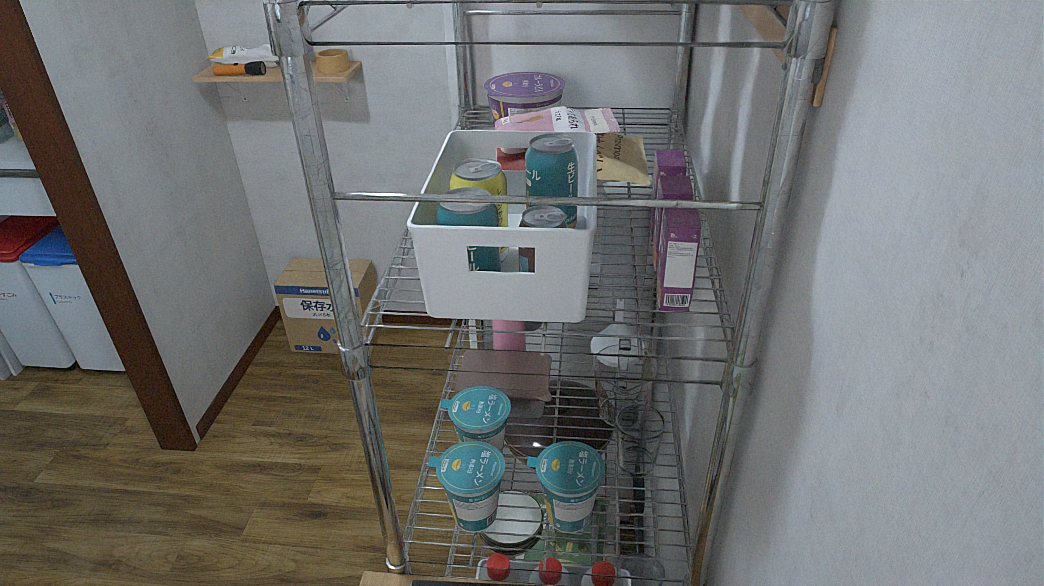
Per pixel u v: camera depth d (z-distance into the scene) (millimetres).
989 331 302
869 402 429
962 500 318
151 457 2251
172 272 2125
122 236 1885
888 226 411
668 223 707
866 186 446
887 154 415
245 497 2109
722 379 706
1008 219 291
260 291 2713
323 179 612
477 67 1309
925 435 356
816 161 547
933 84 360
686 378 1199
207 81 2149
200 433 2301
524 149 1008
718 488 783
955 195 335
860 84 461
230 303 2484
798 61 514
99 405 2462
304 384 2534
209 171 2312
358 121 2359
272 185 2533
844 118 489
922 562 353
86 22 1712
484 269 734
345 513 2053
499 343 1251
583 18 1240
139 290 1968
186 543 1975
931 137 361
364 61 2239
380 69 2249
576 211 880
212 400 2384
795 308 590
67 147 1667
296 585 1858
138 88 1926
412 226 685
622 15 1230
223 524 2027
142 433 2343
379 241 2626
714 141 1007
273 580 1872
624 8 1223
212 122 2318
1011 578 279
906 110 391
